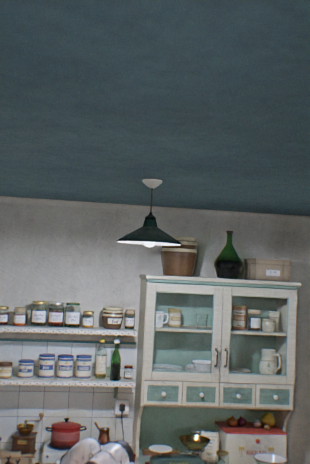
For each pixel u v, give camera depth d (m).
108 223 4.065
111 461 2.314
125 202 3.943
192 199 3.615
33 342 3.951
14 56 1.322
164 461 3.601
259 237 4.204
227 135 1.944
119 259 4.062
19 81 1.495
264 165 2.426
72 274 4.015
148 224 2.908
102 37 1.188
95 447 2.393
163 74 1.385
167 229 4.118
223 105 1.609
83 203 4.035
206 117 1.737
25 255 3.979
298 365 4.194
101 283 4.038
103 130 1.960
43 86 1.524
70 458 2.415
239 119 1.743
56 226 4.016
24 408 3.922
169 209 4.119
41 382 3.745
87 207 4.050
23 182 3.257
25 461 3.610
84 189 3.411
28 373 3.780
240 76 1.374
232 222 4.183
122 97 1.581
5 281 3.953
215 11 1.049
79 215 4.041
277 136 1.928
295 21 1.076
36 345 3.952
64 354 3.903
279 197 3.343
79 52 1.275
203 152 2.228
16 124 1.943
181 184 3.038
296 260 4.232
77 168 2.717
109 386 4.003
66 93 1.573
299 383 4.188
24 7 1.075
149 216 2.920
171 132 1.940
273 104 1.580
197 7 1.037
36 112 1.780
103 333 3.832
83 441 2.403
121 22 1.113
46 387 3.947
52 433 3.717
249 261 4.021
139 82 1.451
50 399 3.947
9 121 1.909
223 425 3.962
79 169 2.742
